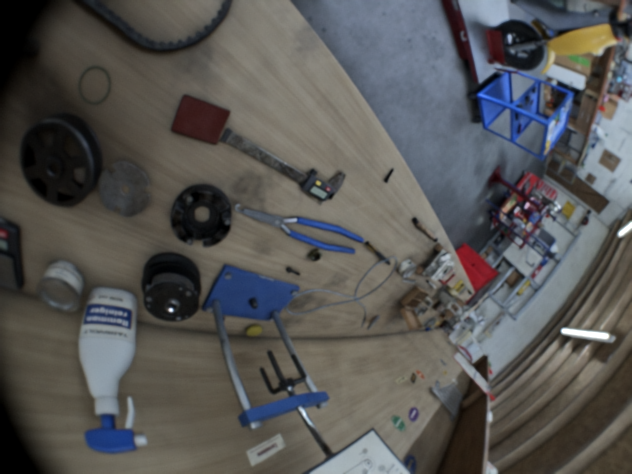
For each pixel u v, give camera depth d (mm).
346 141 356
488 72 1323
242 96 203
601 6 874
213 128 196
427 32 1007
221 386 323
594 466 477
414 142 1661
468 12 850
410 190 554
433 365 1421
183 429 182
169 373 239
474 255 3754
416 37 1005
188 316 270
